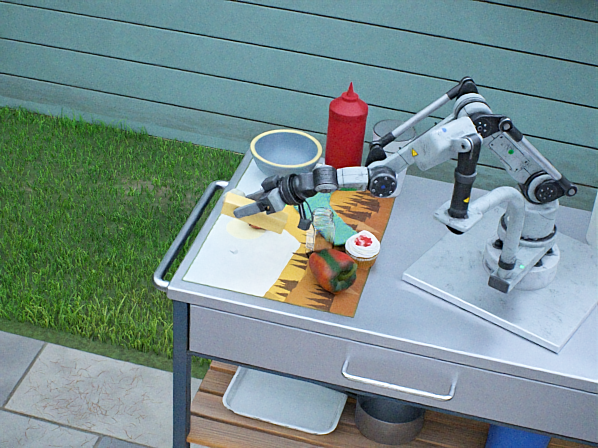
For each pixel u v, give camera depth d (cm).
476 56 368.5
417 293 208.3
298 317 200.9
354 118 224.6
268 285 207.2
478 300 204.9
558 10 351.9
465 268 212.7
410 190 237.1
